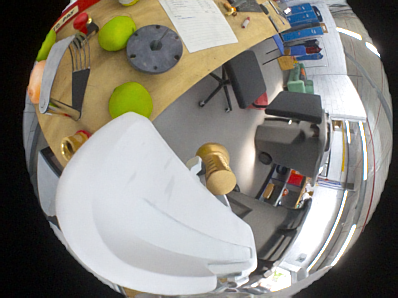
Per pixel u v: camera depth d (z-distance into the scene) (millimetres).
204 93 1124
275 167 2222
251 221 695
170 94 213
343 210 1789
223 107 1283
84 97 113
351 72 2961
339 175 3547
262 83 936
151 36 132
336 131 5494
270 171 2275
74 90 95
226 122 1327
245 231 92
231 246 58
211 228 53
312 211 3599
